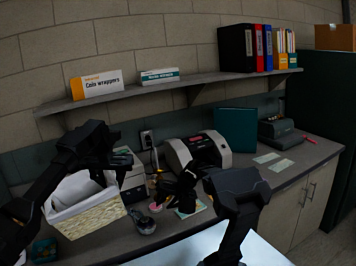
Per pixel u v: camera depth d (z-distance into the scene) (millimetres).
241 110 1283
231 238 394
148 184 1117
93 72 1093
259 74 1242
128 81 1191
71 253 731
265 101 1688
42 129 1062
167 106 1341
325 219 1616
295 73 1606
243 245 723
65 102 913
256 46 1159
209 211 911
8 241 248
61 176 387
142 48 1164
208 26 1284
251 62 1178
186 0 1170
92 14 989
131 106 1244
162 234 813
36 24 883
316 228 1591
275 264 619
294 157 1243
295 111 1716
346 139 1325
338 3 1804
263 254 668
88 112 1148
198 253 718
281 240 1318
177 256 715
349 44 1152
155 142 1382
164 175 1234
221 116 1344
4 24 805
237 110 1292
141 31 1129
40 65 961
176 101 1356
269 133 1415
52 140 1103
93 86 924
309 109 1578
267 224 1146
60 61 1000
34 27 884
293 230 1355
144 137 1294
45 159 1114
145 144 1312
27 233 277
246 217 337
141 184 994
